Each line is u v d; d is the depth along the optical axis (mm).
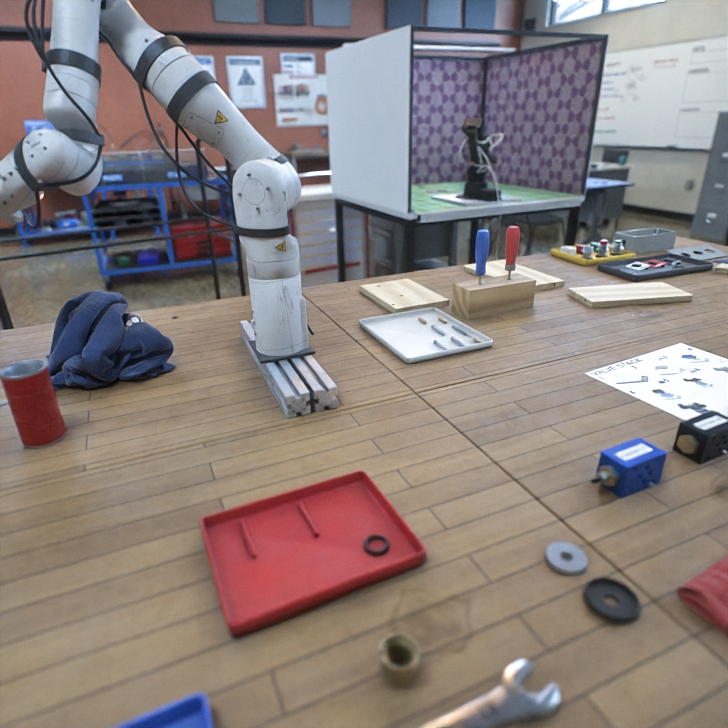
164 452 767
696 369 967
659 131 7100
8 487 699
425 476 699
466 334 1132
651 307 1281
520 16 8935
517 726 410
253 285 914
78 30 770
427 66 3478
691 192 6869
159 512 646
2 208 789
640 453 657
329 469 718
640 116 7313
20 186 759
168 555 582
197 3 7082
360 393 914
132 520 634
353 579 521
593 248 1783
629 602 508
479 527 610
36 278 5124
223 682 448
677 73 6736
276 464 731
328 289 1480
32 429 768
